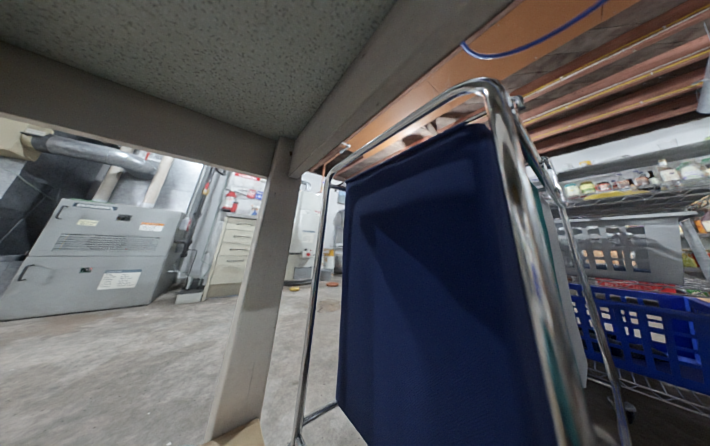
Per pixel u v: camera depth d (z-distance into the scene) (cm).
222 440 22.3
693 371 53.9
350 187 45.1
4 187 98.1
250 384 25.9
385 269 30.6
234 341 25.8
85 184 148.5
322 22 18.1
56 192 126.3
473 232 21.0
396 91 15.6
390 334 27.3
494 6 10.0
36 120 21.1
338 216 320.7
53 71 22.6
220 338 79.8
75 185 139.6
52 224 101.8
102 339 75.9
